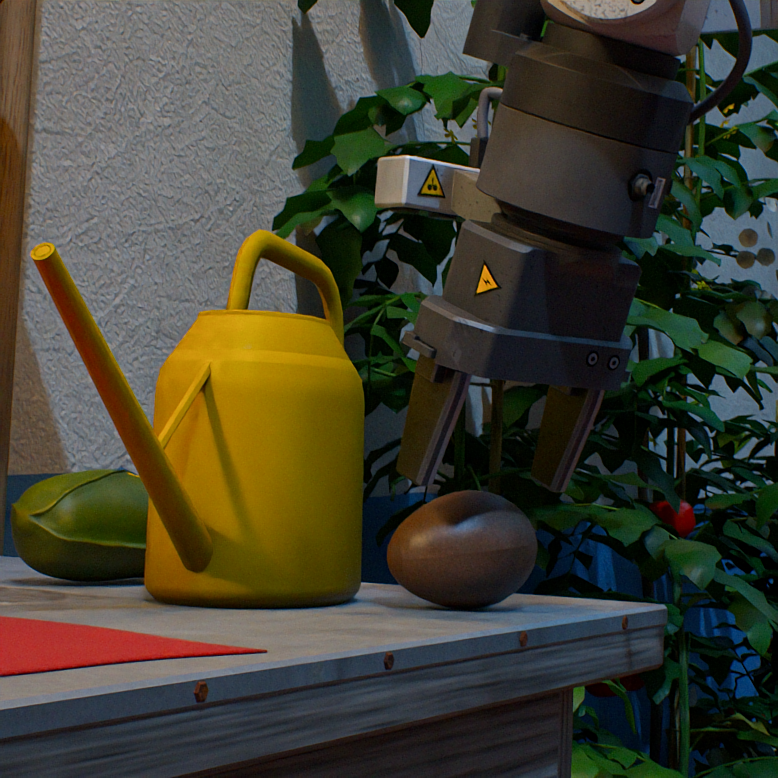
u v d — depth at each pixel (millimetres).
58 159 1395
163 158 1519
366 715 647
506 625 767
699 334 1486
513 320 781
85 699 501
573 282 794
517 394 2007
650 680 1940
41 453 1379
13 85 1282
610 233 772
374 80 1848
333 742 629
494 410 1625
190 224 1555
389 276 1796
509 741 805
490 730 787
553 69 760
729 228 2918
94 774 506
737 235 2957
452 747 754
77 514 900
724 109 2135
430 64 1961
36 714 482
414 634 709
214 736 560
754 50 3035
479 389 2078
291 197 1566
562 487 861
